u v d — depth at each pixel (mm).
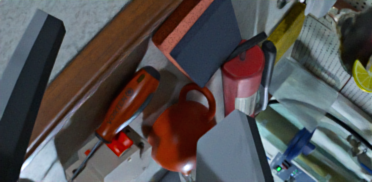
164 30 285
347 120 1013
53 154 280
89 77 217
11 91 58
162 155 404
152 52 308
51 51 72
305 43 900
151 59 315
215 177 101
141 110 297
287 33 614
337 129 1040
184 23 282
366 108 913
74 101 214
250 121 106
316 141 1360
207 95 393
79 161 322
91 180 313
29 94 60
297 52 970
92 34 227
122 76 293
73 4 238
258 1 440
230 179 95
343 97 951
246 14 435
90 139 318
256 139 101
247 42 409
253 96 510
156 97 379
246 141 97
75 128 284
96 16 232
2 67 228
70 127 276
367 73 435
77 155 316
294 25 624
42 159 270
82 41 226
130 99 288
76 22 232
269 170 93
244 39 448
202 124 406
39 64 67
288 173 1611
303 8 603
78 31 229
